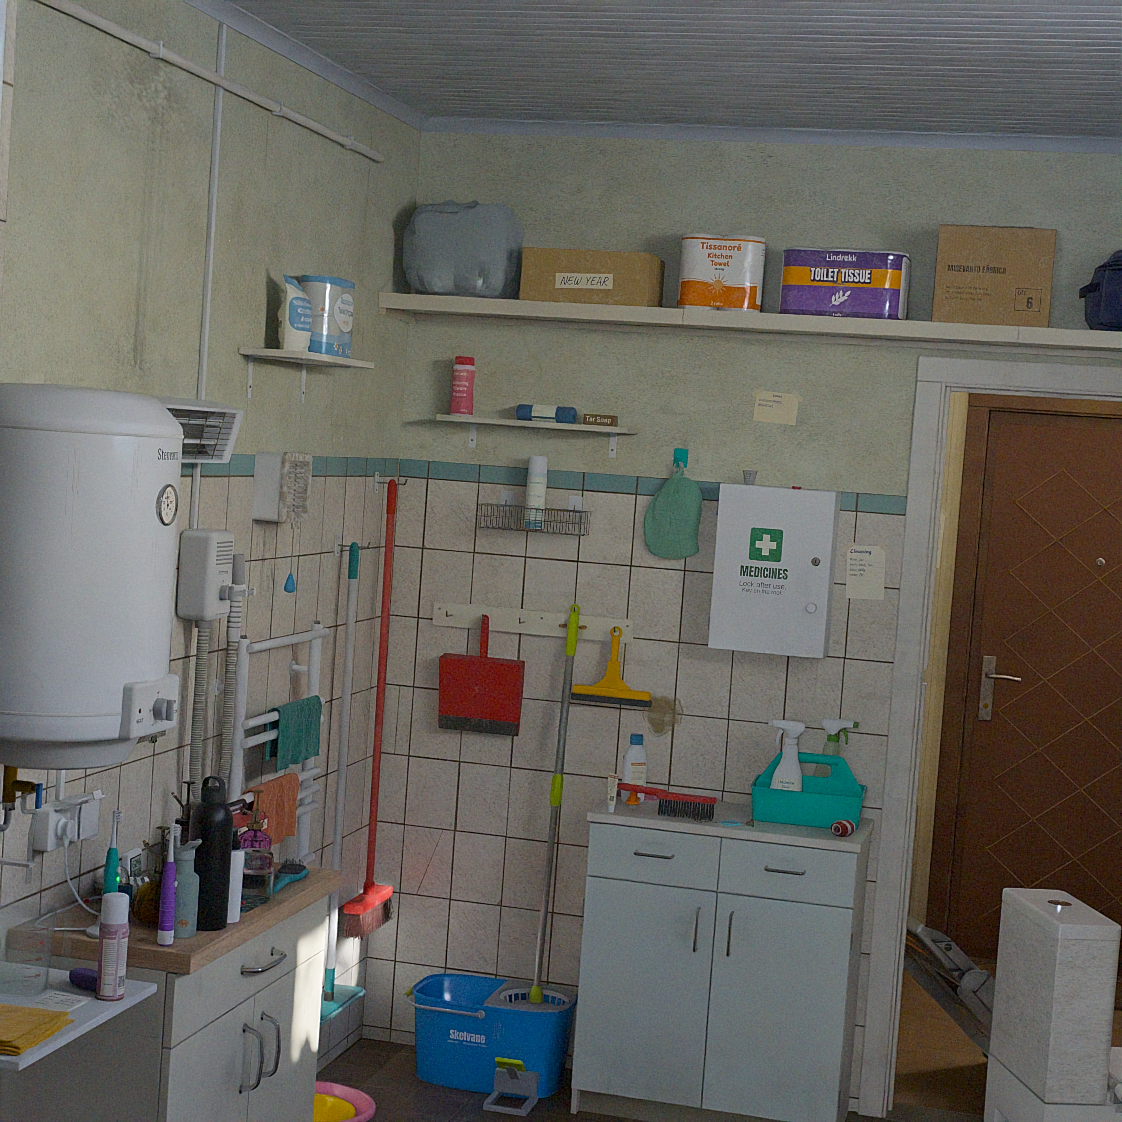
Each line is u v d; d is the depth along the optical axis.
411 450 5.752
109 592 3.191
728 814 5.372
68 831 3.816
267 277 4.706
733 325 5.225
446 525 5.735
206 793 3.827
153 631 3.280
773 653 5.380
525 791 5.708
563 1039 5.470
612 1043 5.284
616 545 5.613
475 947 5.763
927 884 7.341
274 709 4.777
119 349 4.000
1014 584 7.247
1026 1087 4.531
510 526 5.563
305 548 5.092
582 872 5.675
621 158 5.566
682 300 5.350
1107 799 7.195
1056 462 7.193
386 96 5.321
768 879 5.164
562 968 5.701
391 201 5.514
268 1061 4.169
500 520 5.694
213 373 4.451
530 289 5.385
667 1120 5.305
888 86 4.725
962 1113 5.558
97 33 3.805
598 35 4.363
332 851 5.483
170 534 3.312
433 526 5.745
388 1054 5.731
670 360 5.554
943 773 7.296
